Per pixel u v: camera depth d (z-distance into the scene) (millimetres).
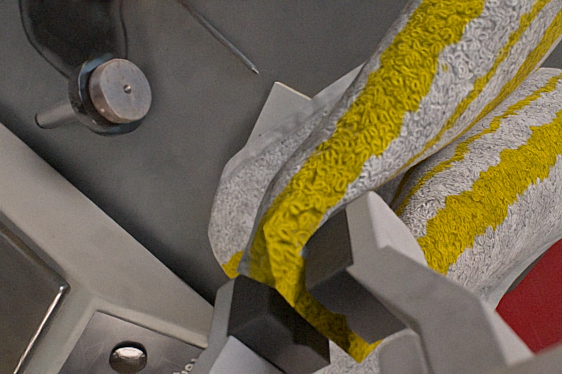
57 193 321
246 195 290
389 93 86
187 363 296
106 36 329
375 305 79
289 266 80
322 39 282
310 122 279
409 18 91
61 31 340
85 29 333
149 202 337
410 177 150
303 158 88
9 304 259
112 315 273
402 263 65
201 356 85
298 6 284
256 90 300
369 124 85
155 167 331
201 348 292
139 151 334
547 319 1038
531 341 1054
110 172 344
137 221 342
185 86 315
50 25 343
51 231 286
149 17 317
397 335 271
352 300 78
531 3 94
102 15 328
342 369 280
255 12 293
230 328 85
